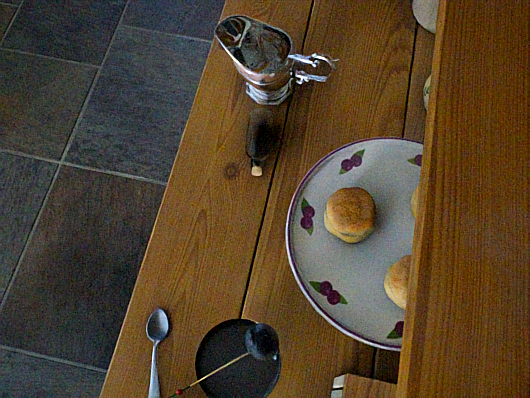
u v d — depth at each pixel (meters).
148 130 1.801
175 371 0.643
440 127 0.387
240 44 0.753
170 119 1.820
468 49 0.416
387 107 0.797
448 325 0.330
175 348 0.654
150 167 1.746
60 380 1.480
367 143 0.654
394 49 0.840
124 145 1.777
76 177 1.728
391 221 0.617
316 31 0.853
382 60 0.832
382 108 0.796
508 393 0.315
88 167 1.747
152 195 1.706
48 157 1.756
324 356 0.653
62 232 1.653
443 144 0.381
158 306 0.674
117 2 2.022
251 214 0.726
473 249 0.350
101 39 1.951
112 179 1.727
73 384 1.476
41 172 1.733
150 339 0.652
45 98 1.847
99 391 1.470
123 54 1.926
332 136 0.776
